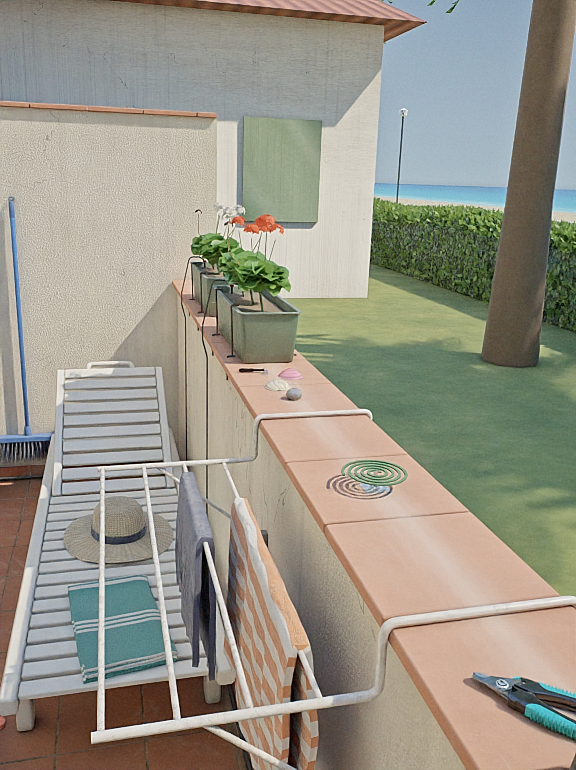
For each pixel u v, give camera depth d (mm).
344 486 1225
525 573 969
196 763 1917
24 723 1992
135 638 1916
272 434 1462
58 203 3332
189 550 1275
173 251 3521
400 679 878
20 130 3209
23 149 3233
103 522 1257
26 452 3601
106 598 2092
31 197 3296
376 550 1016
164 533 2495
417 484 1243
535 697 713
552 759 655
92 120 3270
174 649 1881
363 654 1009
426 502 1174
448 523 1104
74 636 1954
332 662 1160
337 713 1143
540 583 946
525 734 684
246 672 1206
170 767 1901
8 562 2866
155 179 3408
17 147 3225
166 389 3706
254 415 1598
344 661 1097
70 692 1753
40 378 3532
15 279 3341
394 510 1142
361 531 1069
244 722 1244
